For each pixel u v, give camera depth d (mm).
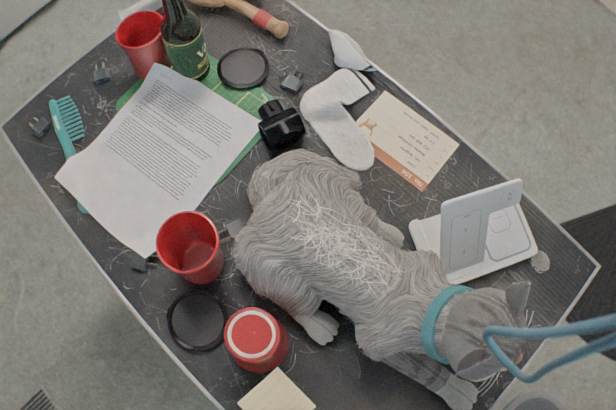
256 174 761
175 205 782
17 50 1850
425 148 818
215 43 892
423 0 1923
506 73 1805
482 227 695
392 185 796
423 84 1778
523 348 706
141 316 722
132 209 779
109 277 742
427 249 747
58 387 1399
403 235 768
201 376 693
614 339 260
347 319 725
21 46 1857
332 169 769
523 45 1856
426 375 651
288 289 656
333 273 625
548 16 1919
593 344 287
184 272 641
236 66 859
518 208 770
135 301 729
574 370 1424
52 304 1492
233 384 690
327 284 633
